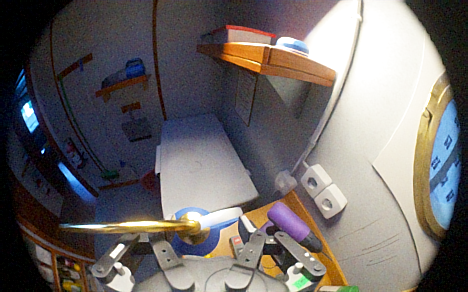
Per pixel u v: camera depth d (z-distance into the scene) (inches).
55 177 29.89
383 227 5.61
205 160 29.94
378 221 6.41
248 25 19.38
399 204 4.29
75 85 16.69
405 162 4.08
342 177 11.35
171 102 38.93
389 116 5.30
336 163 12.01
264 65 7.15
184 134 35.97
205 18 23.61
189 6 19.24
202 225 4.68
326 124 12.46
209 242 5.60
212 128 38.97
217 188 25.15
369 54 4.91
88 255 19.44
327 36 7.95
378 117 6.43
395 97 4.20
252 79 24.32
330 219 13.02
